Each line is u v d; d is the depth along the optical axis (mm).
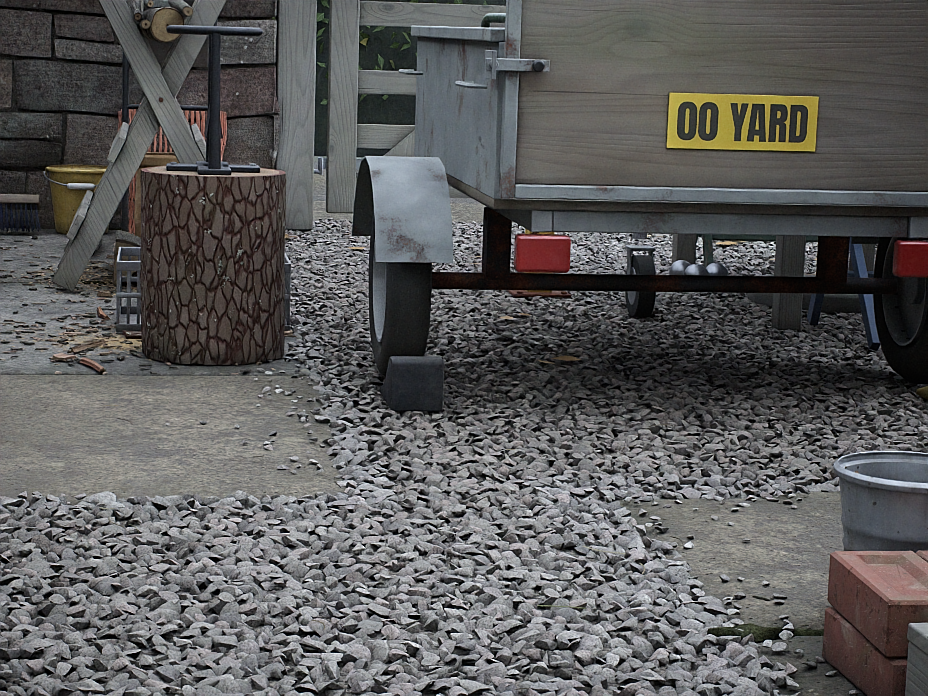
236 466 3323
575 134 3625
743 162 3682
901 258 3745
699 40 3629
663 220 3705
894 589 2216
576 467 3376
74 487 3133
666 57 3625
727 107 3655
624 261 6479
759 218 3732
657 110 3640
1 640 2346
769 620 2541
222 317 4267
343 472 3314
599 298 5542
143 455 3377
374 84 7123
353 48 7068
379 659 2354
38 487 3130
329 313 5083
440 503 3103
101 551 2778
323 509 3064
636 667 2343
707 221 3718
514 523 3013
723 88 3651
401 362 3813
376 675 2293
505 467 3365
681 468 3410
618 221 3692
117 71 6896
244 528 2938
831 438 3705
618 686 2276
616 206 3677
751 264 6528
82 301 5158
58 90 6878
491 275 4122
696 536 2946
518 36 3565
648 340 4826
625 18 3601
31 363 4242
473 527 2962
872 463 2594
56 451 3385
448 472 3332
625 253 6682
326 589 2630
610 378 4304
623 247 6962
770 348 4787
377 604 2556
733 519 3058
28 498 3085
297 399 3932
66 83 6878
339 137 7109
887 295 4412
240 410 3804
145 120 5284
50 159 6911
